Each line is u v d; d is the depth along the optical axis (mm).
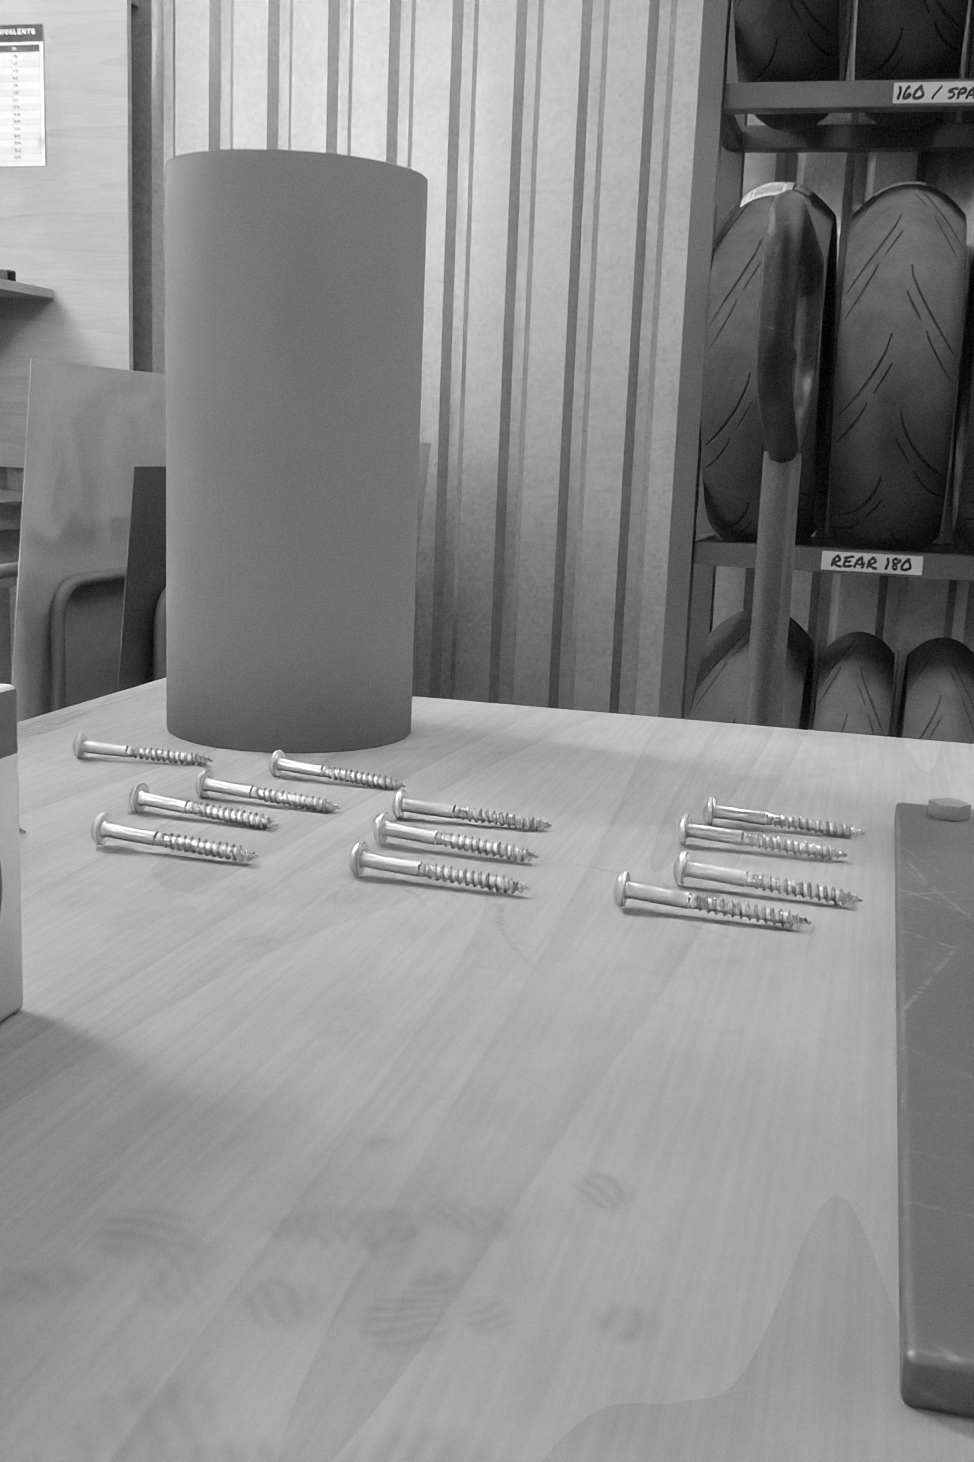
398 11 2999
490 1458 222
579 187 2966
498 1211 294
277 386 674
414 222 698
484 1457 223
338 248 667
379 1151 317
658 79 2901
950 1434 232
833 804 649
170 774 654
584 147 2956
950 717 2405
